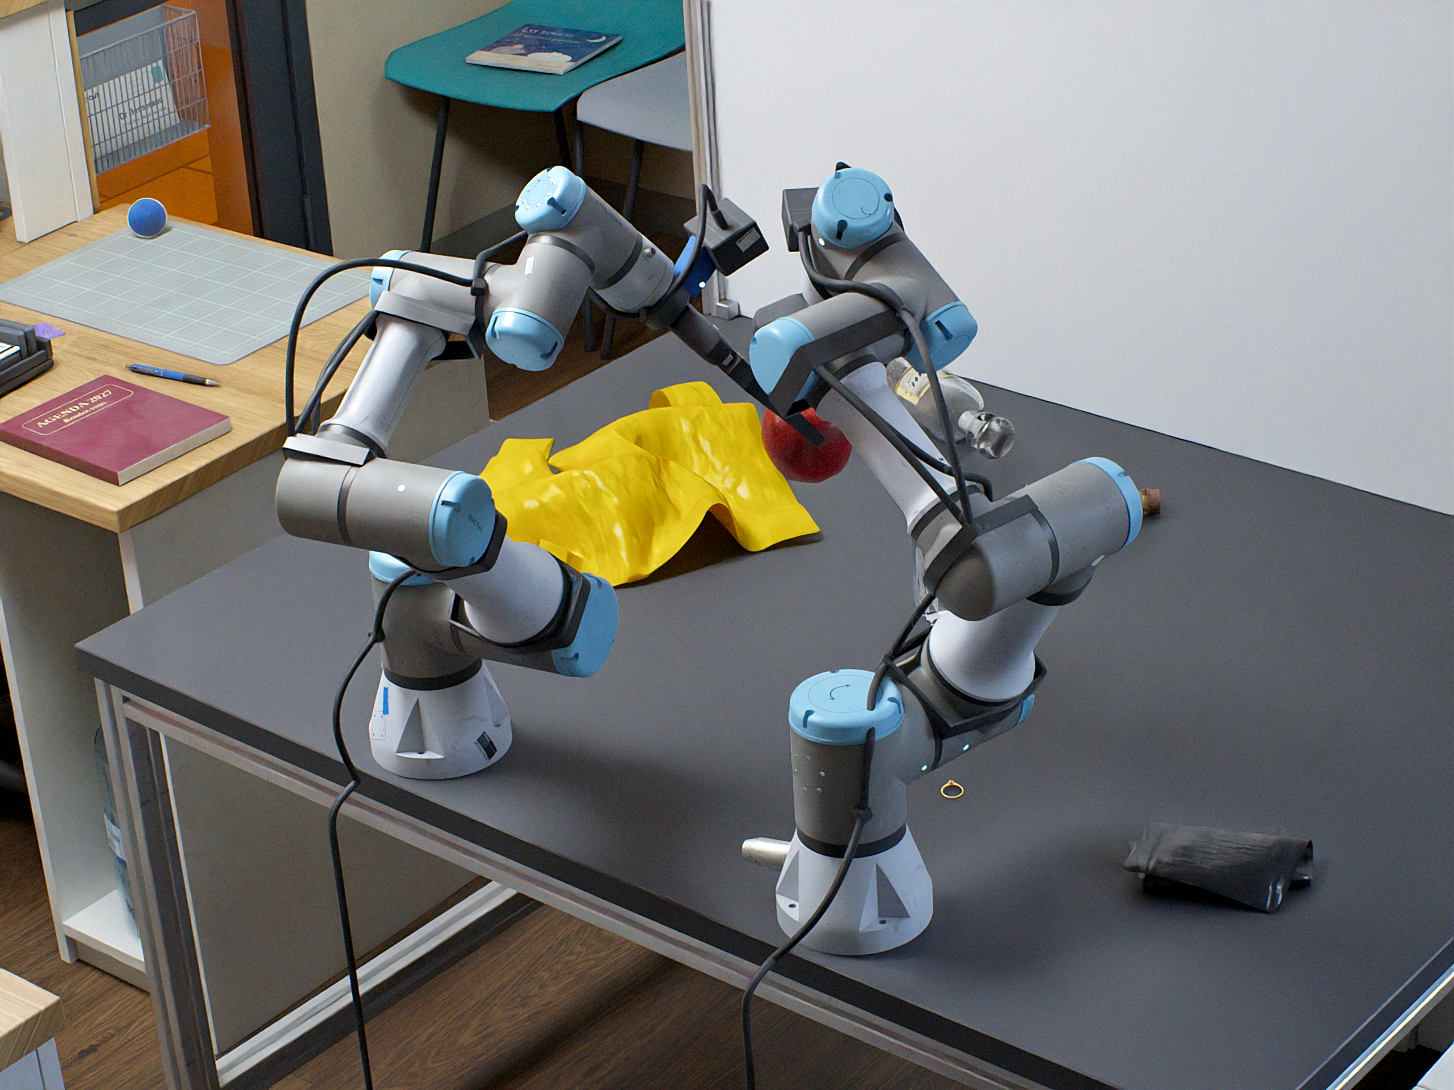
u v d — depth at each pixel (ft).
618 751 9.476
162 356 12.495
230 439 11.772
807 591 10.295
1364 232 10.297
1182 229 10.774
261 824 12.354
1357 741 9.282
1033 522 7.841
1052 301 11.270
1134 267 10.973
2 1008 7.679
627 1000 12.682
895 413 7.939
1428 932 8.397
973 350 11.601
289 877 12.562
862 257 8.230
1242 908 8.557
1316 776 9.126
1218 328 10.840
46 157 13.641
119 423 11.814
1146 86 10.636
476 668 9.391
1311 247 10.457
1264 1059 7.953
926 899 8.545
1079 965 8.371
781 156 11.838
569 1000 12.702
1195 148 10.606
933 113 11.284
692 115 11.957
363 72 18.431
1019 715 8.646
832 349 7.923
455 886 13.430
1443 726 9.326
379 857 12.981
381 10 18.420
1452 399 10.326
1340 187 10.289
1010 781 9.204
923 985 8.333
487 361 18.306
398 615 9.223
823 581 10.349
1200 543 10.436
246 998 12.527
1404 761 9.168
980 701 8.420
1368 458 10.641
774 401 8.033
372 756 9.525
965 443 11.196
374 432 8.626
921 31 11.171
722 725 9.577
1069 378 11.358
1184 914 8.550
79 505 11.431
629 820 9.133
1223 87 10.434
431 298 8.806
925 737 8.399
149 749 10.409
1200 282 10.813
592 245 8.804
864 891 8.424
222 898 12.274
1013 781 9.203
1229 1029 8.076
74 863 12.975
